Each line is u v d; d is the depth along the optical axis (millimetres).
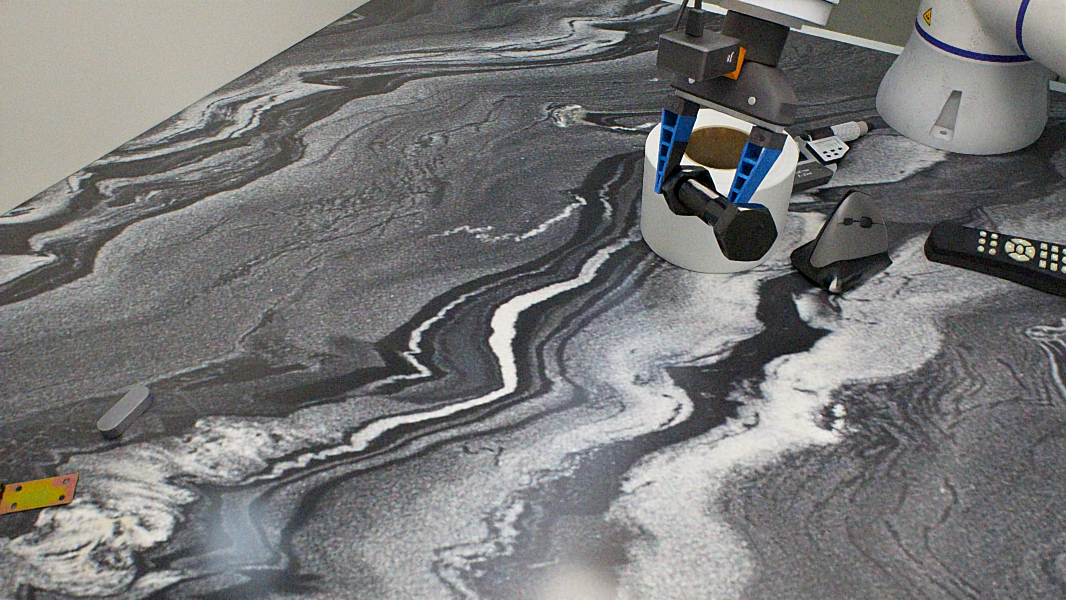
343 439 761
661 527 684
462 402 786
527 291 891
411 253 943
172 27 1129
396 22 1357
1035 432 735
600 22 1327
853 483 706
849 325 836
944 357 801
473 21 1348
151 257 957
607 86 1186
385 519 700
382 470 735
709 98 657
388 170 1061
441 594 650
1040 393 765
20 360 849
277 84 1229
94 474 745
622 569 659
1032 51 900
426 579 660
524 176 1039
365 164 1073
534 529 687
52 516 715
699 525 683
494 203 1003
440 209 999
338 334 857
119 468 748
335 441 760
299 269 932
